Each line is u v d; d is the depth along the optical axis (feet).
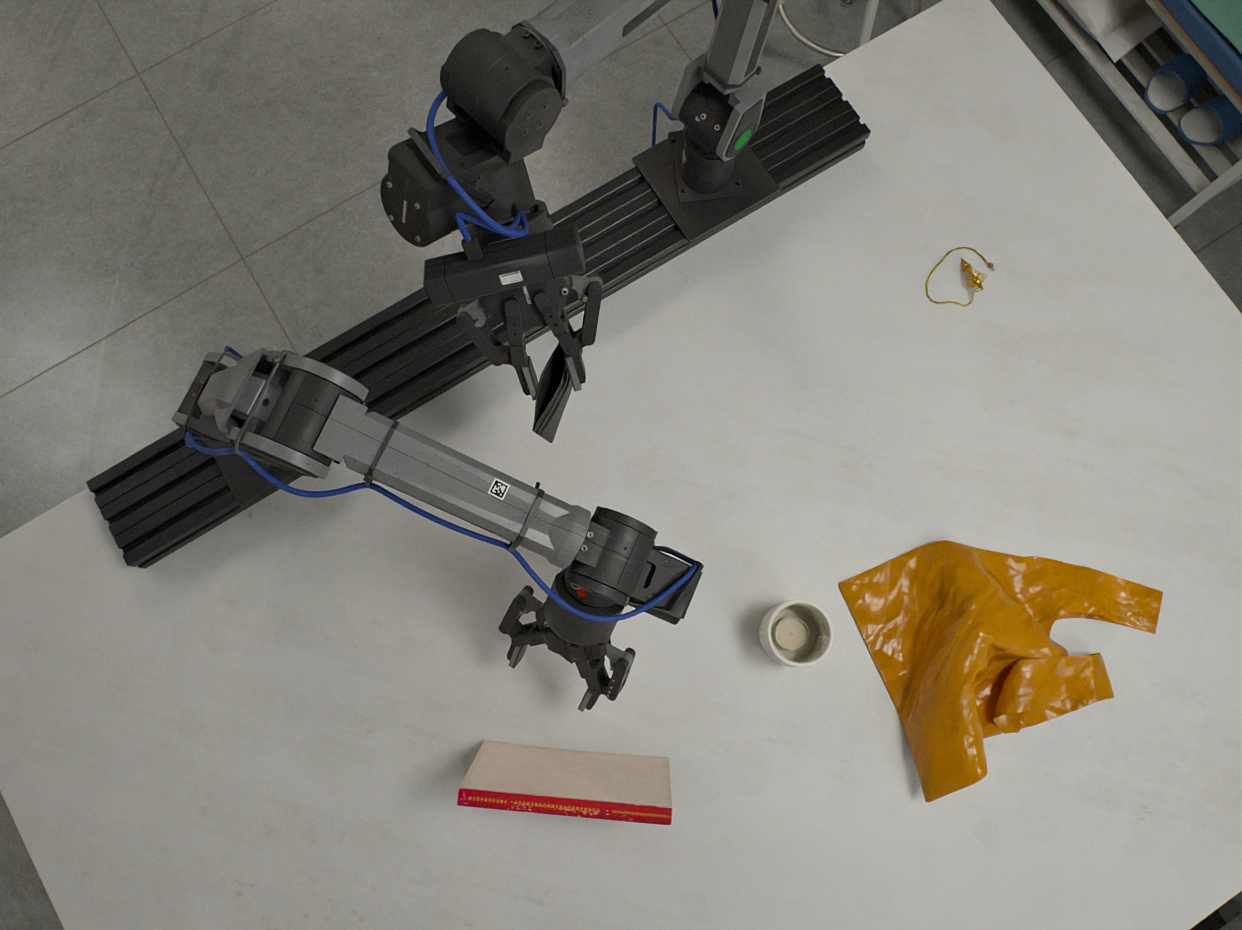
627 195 3.639
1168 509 3.506
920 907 3.218
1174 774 3.305
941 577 3.355
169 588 3.459
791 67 7.131
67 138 7.035
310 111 7.070
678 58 7.151
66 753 3.336
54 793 3.307
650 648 3.407
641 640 3.413
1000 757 3.322
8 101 7.106
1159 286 3.694
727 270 3.714
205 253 6.830
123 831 3.279
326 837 3.274
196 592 3.456
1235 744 3.326
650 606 2.540
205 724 3.356
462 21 7.228
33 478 6.481
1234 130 6.362
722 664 3.394
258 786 3.311
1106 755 3.321
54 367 6.651
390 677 3.389
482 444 3.569
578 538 2.373
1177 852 3.250
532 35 2.034
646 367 3.631
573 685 3.381
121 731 3.352
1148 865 3.242
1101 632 3.412
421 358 3.503
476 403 3.603
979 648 3.163
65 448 6.526
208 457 3.427
